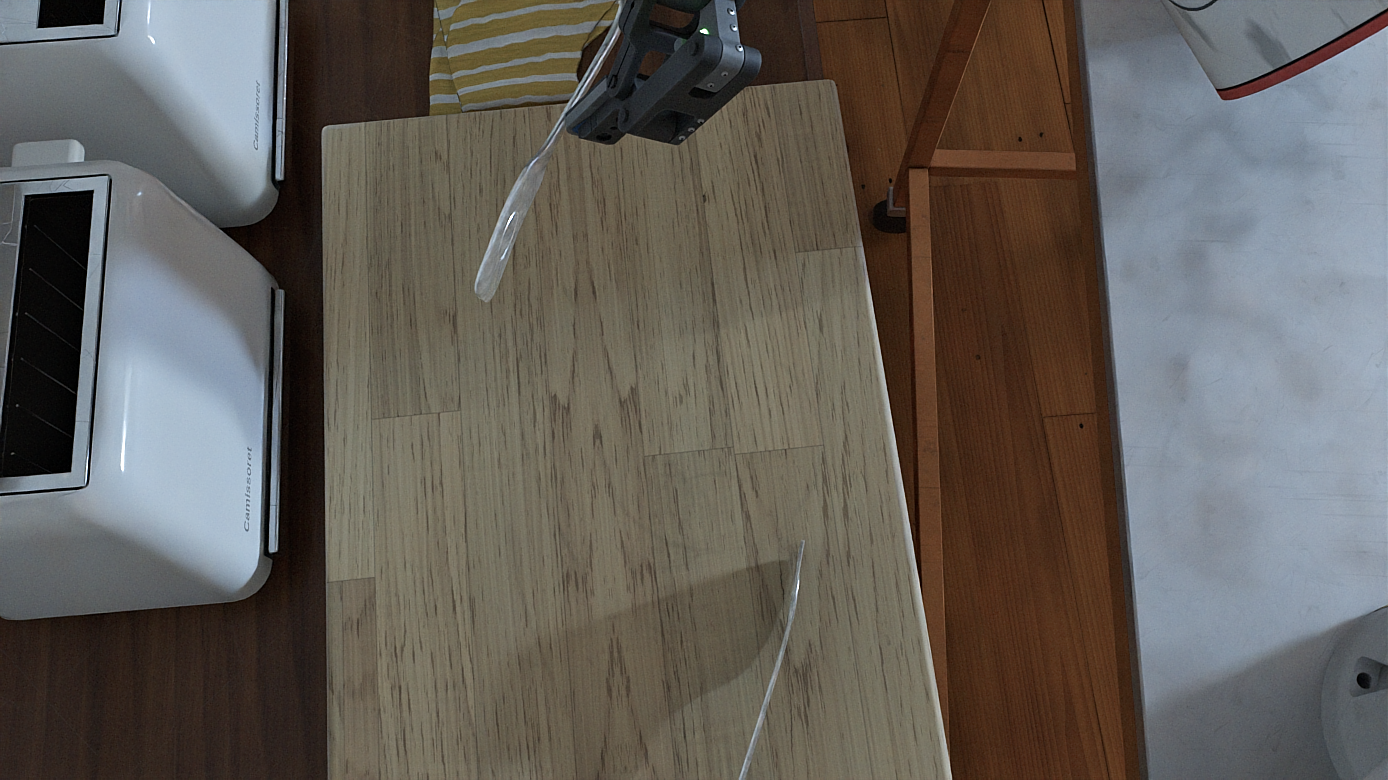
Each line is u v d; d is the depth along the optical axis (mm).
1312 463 739
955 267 1760
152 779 617
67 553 526
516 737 581
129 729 625
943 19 1897
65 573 552
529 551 610
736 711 585
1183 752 685
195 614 644
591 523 614
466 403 635
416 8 767
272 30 717
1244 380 756
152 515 518
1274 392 754
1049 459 1668
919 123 1494
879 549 610
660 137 454
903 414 1688
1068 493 1652
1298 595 713
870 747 580
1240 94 322
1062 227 1781
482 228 668
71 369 563
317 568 652
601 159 682
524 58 745
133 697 630
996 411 1690
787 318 651
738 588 604
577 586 604
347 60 754
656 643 595
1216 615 709
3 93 571
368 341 646
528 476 622
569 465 624
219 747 622
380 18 764
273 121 715
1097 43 835
